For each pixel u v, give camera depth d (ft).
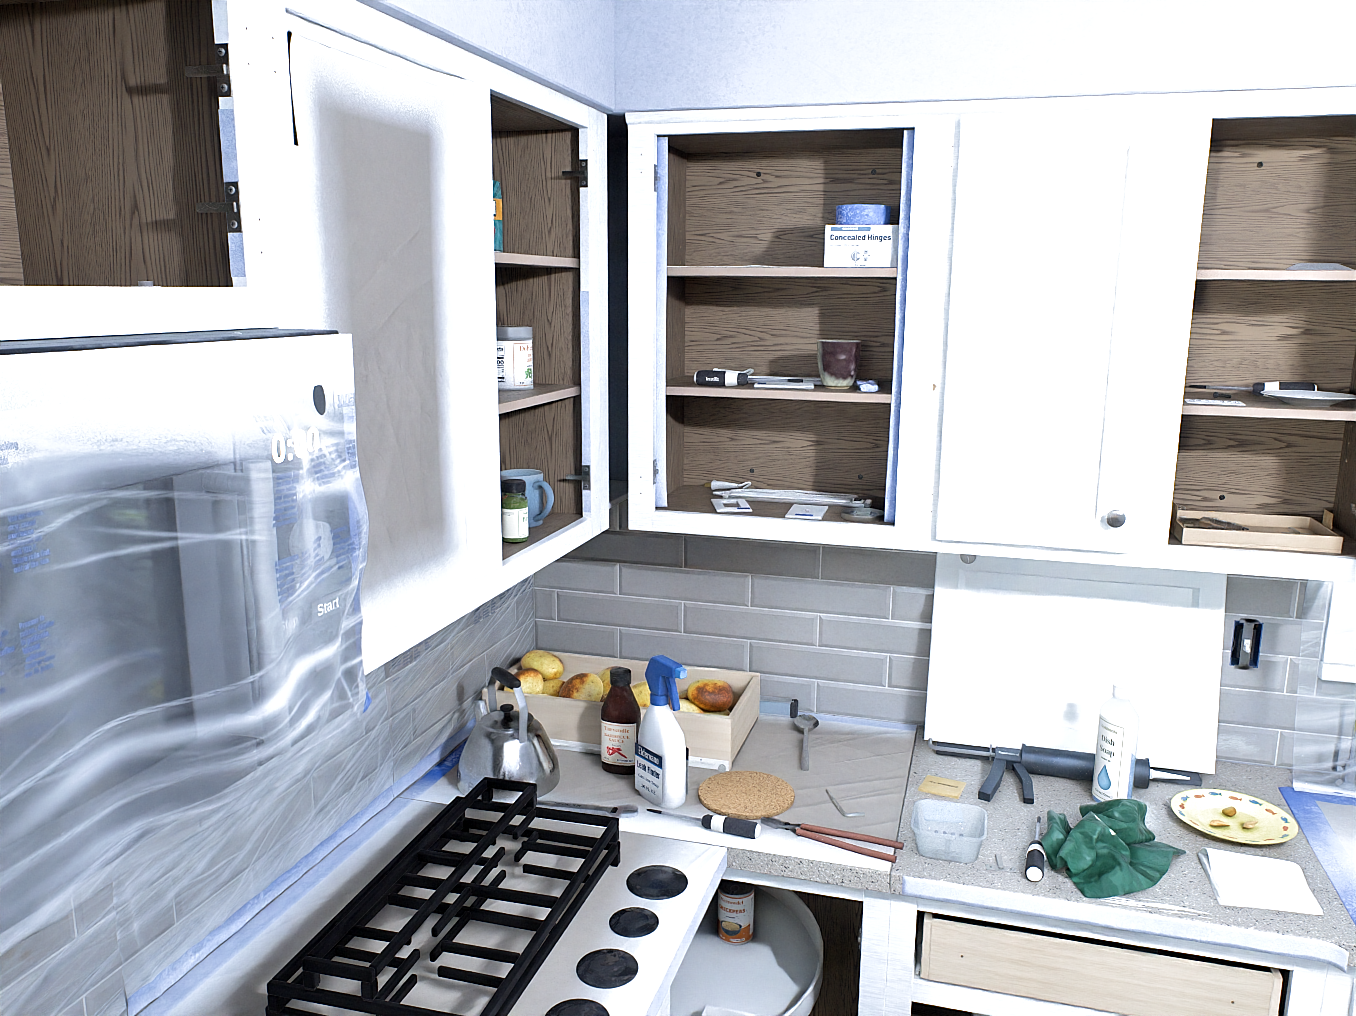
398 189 4.354
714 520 6.745
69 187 3.670
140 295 3.026
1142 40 5.517
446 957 4.950
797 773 6.873
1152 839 5.998
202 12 3.405
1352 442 6.406
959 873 5.723
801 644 7.803
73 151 3.637
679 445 7.641
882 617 7.595
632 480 6.843
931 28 5.778
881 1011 6.001
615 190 7.543
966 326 6.039
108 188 3.628
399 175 4.352
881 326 7.207
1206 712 6.836
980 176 5.867
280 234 3.595
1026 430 6.063
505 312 6.614
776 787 6.602
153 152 3.553
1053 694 7.085
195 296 3.233
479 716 6.924
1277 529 6.434
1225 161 6.466
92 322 2.871
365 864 5.737
